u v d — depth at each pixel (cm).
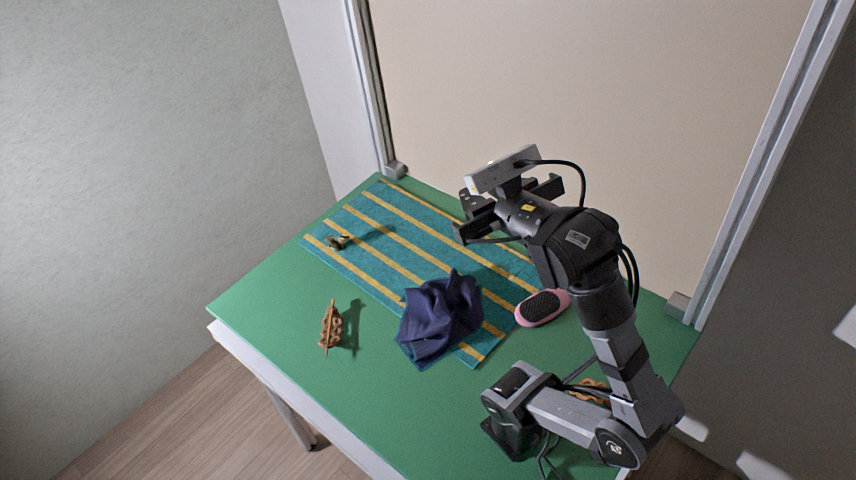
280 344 118.4
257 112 186.0
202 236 190.7
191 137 171.4
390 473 97.7
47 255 153.5
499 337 113.6
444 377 109.1
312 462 180.9
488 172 62.8
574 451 96.7
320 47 173.9
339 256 133.7
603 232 54.3
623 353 58.8
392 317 120.3
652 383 61.3
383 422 104.0
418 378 109.6
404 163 150.6
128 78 149.7
